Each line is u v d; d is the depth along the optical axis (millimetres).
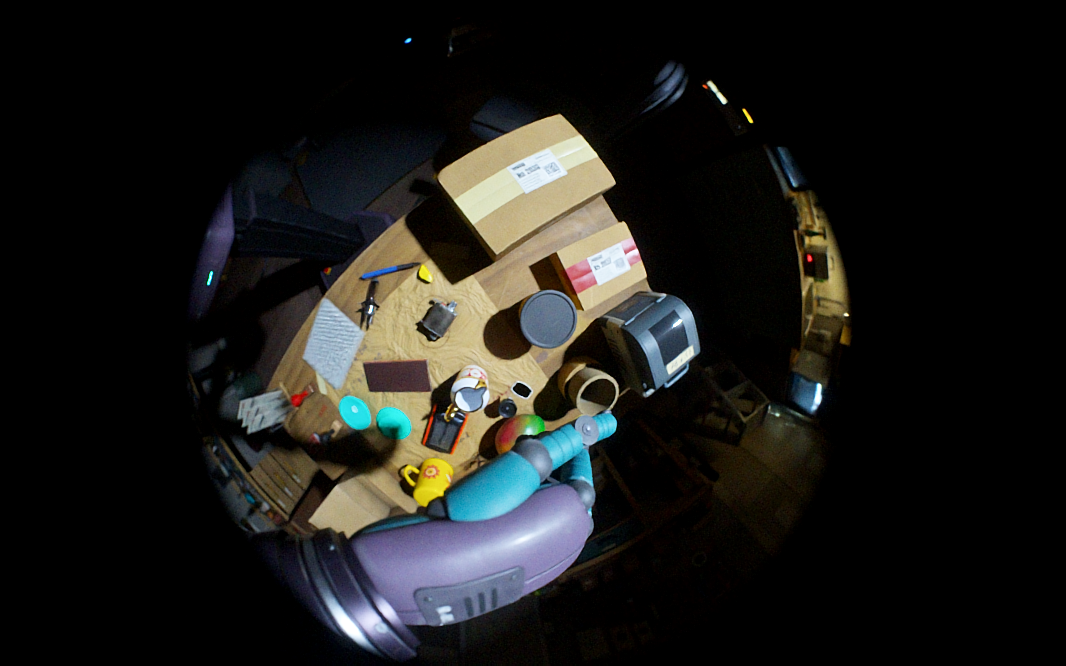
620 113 302
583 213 380
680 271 1324
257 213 221
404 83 676
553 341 358
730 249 981
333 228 598
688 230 1240
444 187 253
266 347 1074
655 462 1341
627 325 346
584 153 255
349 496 431
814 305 601
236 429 805
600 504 1681
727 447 1273
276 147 521
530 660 519
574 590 862
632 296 432
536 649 614
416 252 366
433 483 420
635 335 323
